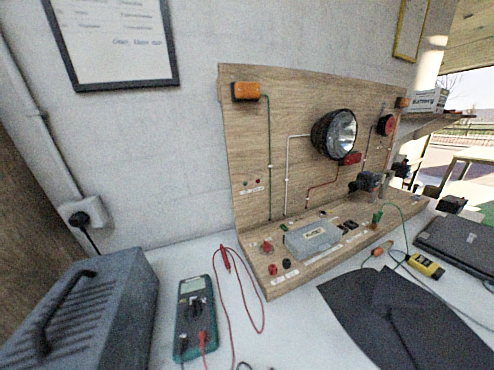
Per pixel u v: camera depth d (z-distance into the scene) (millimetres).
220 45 356
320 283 346
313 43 440
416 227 479
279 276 328
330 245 397
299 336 253
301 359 222
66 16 231
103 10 248
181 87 361
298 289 339
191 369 218
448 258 338
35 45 233
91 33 254
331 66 493
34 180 299
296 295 326
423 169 3383
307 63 458
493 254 313
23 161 281
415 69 676
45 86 260
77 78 270
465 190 1831
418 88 743
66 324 170
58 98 275
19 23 215
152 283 325
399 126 688
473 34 1536
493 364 177
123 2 254
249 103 347
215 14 325
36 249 275
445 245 359
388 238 450
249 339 255
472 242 355
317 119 435
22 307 227
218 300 328
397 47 561
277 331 264
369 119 525
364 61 538
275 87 355
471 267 306
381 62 572
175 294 343
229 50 368
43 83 257
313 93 399
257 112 362
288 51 422
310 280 352
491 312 235
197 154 440
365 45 512
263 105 361
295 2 376
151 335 255
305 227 427
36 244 277
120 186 387
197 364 224
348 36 473
